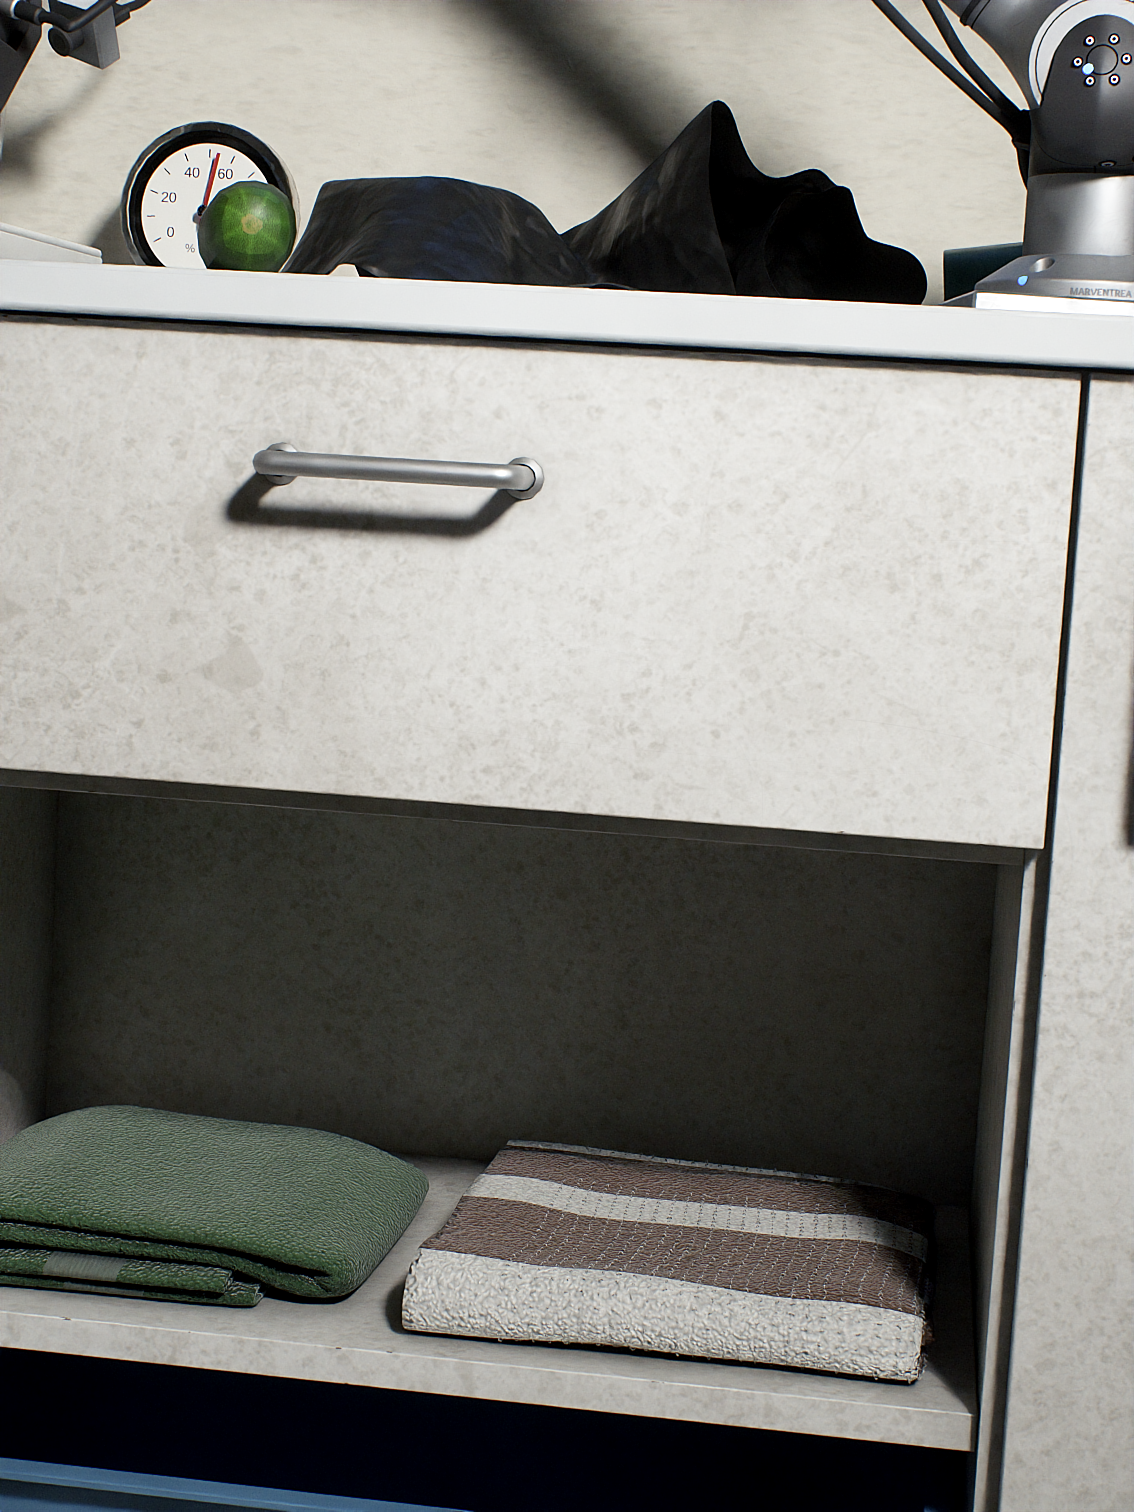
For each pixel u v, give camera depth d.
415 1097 1.612
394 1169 1.482
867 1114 1.574
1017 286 1.193
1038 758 1.145
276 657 1.188
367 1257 1.335
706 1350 1.246
